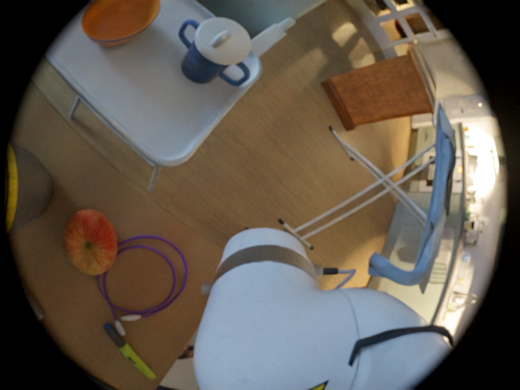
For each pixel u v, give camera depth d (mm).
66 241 176
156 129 283
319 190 1528
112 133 858
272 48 1328
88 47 210
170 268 304
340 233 1663
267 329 87
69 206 226
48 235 204
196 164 1083
